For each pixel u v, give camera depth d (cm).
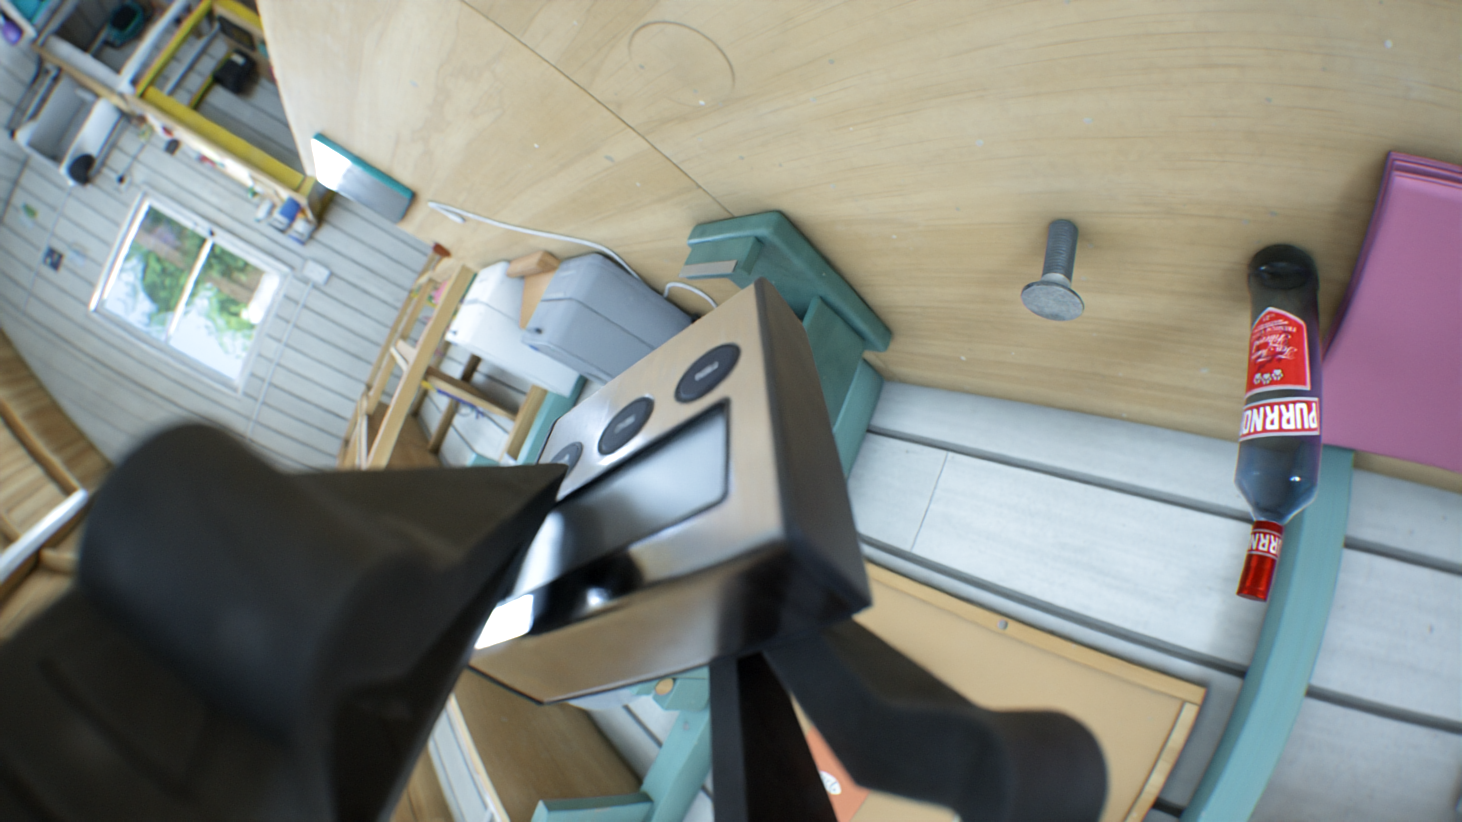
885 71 18.1
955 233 26.7
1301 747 14.5
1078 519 36.8
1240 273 15.8
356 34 25.7
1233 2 6.6
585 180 39.7
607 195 41.1
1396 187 5.3
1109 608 31.8
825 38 17.7
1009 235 24.4
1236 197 12.8
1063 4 11.0
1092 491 36.8
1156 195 15.8
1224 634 23.7
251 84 164.3
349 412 244.1
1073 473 38.8
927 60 16.5
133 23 88.4
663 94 25.5
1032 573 37.9
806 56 19.2
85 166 92.0
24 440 79.0
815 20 16.9
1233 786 15.1
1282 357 11.9
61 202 96.8
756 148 27.5
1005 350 36.8
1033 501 40.4
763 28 18.4
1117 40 10.9
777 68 20.6
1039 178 19.4
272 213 194.5
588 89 27.2
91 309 126.5
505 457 118.1
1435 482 11.2
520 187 45.9
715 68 22.1
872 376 54.8
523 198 48.5
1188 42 9.1
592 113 29.7
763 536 5.2
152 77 93.5
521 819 38.3
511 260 75.3
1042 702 31.4
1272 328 12.6
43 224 90.2
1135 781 22.9
